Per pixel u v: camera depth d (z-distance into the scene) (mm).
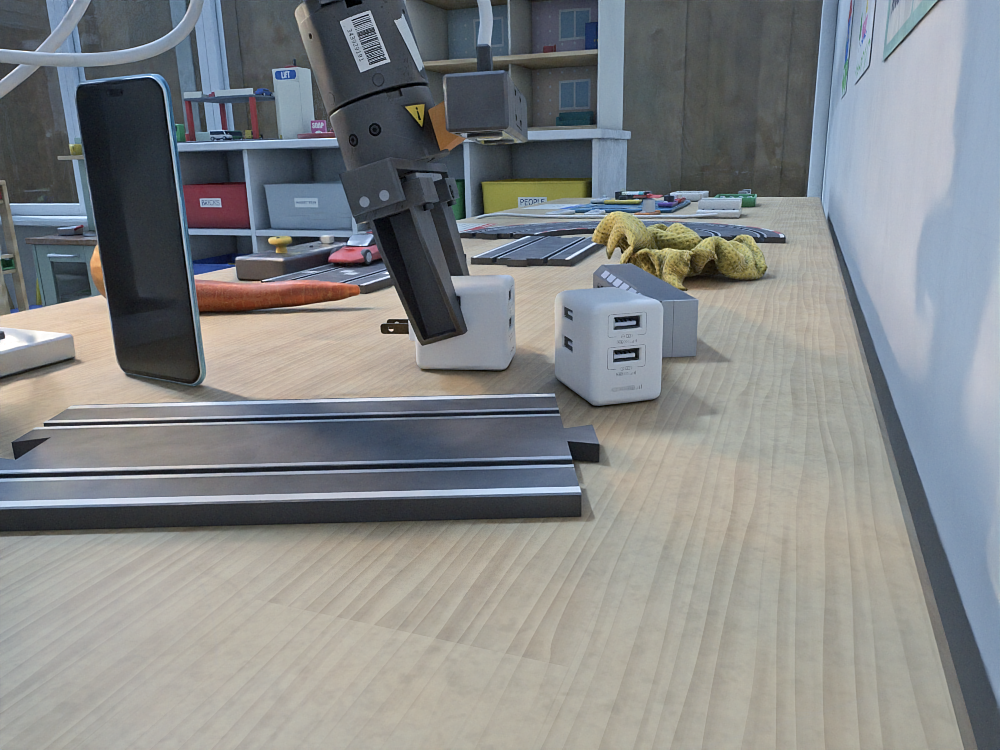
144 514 257
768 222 1266
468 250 991
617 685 176
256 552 240
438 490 262
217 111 3304
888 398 498
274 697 175
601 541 242
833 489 274
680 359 450
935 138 396
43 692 179
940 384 333
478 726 165
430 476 274
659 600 209
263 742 162
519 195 2301
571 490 259
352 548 241
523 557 233
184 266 397
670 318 449
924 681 175
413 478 272
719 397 379
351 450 300
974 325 279
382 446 303
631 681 178
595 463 303
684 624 198
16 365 450
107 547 246
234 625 203
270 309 631
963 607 263
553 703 171
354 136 403
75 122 3596
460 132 367
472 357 431
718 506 264
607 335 358
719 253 701
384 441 308
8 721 170
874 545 235
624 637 194
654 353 367
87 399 401
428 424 327
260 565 232
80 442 316
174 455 299
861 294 759
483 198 2350
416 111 403
